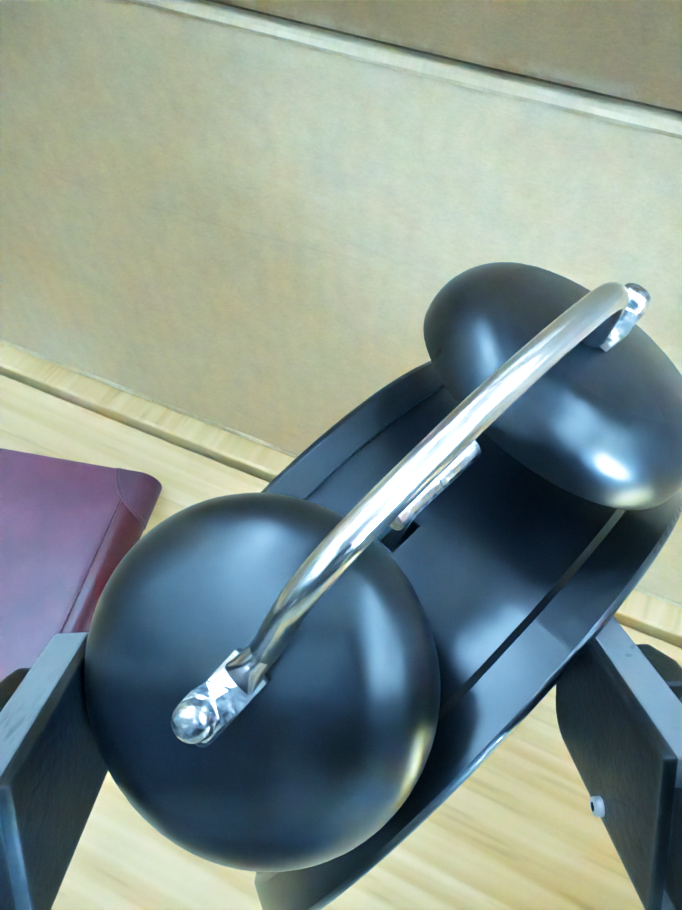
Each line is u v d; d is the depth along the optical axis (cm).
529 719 30.9
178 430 39.4
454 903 27.1
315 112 22.8
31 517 34.0
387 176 23.4
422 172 22.7
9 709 9.6
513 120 20.4
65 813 9.9
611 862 27.9
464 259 24.5
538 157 20.8
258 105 23.5
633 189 20.4
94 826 28.4
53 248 33.6
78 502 34.5
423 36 19.8
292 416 35.6
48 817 9.3
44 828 9.2
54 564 32.6
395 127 22.0
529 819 28.7
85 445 38.7
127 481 35.2
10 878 8.6
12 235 34.2
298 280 28.5
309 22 20.9
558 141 20.3
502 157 21.3
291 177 25.0
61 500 34.5
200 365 35.7
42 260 34.7
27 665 30.0
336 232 25.9
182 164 26.6
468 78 20.0
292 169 24.7
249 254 28.6
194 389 37.5
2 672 29.8
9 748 8.9
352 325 29.1
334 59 21.3
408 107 21.4
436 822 28.6
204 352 34.7
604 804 10.4
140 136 26.5
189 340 34.5
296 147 24.0
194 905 26.9
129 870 27.5
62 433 39.1
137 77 24.7
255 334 32.1
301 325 30.4
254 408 36.5
